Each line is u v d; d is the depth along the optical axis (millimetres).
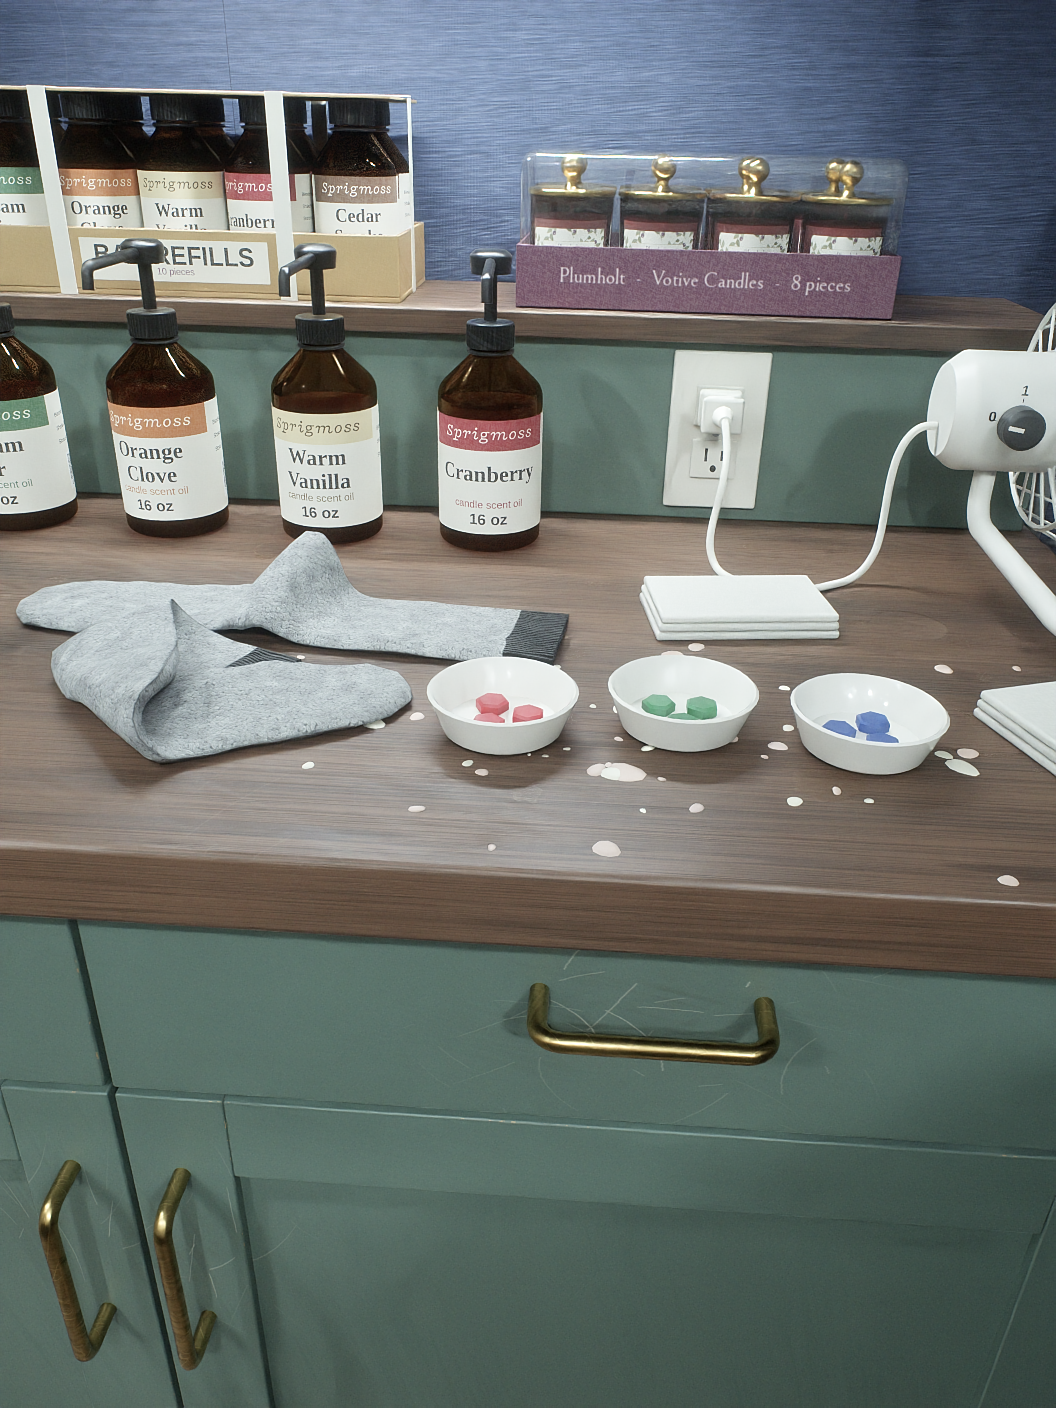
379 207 769
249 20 838
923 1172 580
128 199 782
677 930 444
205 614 636
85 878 452
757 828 467
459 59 841
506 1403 718
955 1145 575
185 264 780
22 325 807
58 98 825
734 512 838
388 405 817
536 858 445
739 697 546
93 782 488
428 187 885
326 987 546
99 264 656
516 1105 576
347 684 560
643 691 563
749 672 603
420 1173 606
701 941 446
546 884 438
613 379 798
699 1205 603
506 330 714
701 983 529
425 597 689
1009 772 514
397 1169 606
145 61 856
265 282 783
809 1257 630
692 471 818
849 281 754
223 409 827
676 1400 704
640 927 445
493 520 749
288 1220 645
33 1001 564
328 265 705
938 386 684
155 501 758
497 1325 679
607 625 656
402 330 779
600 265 763
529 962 530
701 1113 570
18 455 755
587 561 753
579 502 843
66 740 521
